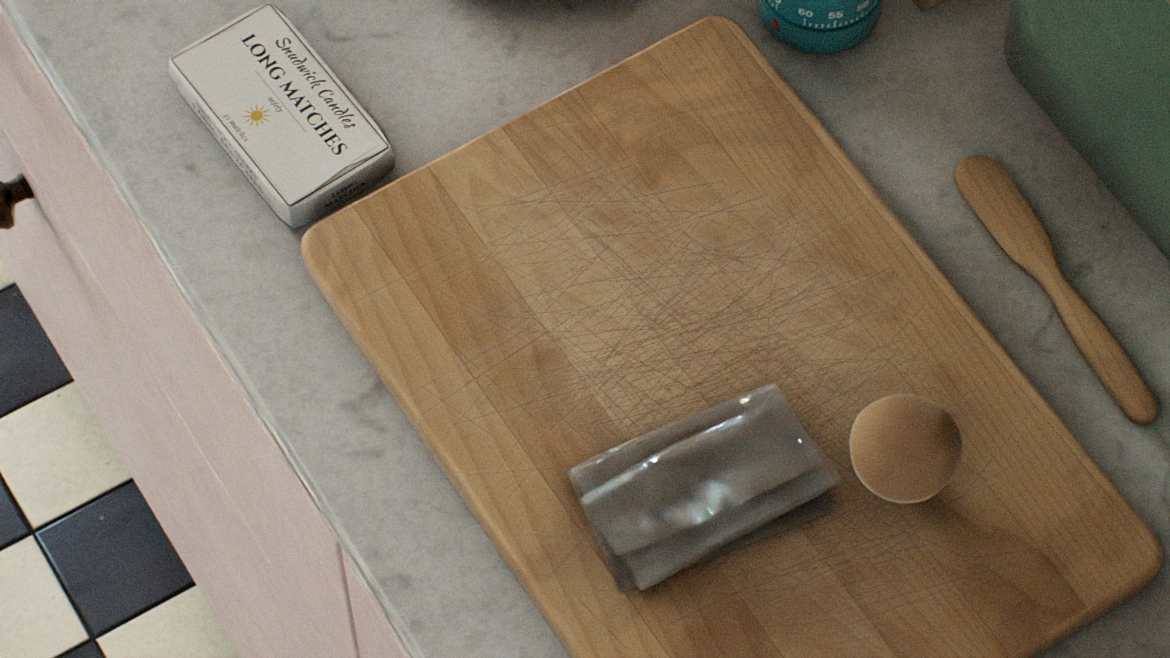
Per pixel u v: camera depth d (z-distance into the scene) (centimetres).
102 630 225.1
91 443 233.3
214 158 139.9
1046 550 127.2
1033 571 126.7
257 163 137.2
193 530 204.5
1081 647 127.0
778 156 137.5
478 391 131.2
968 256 137.0
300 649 182.4
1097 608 126.0
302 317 135.4
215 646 224.4
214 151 140.1
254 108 138.8
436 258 134.7
